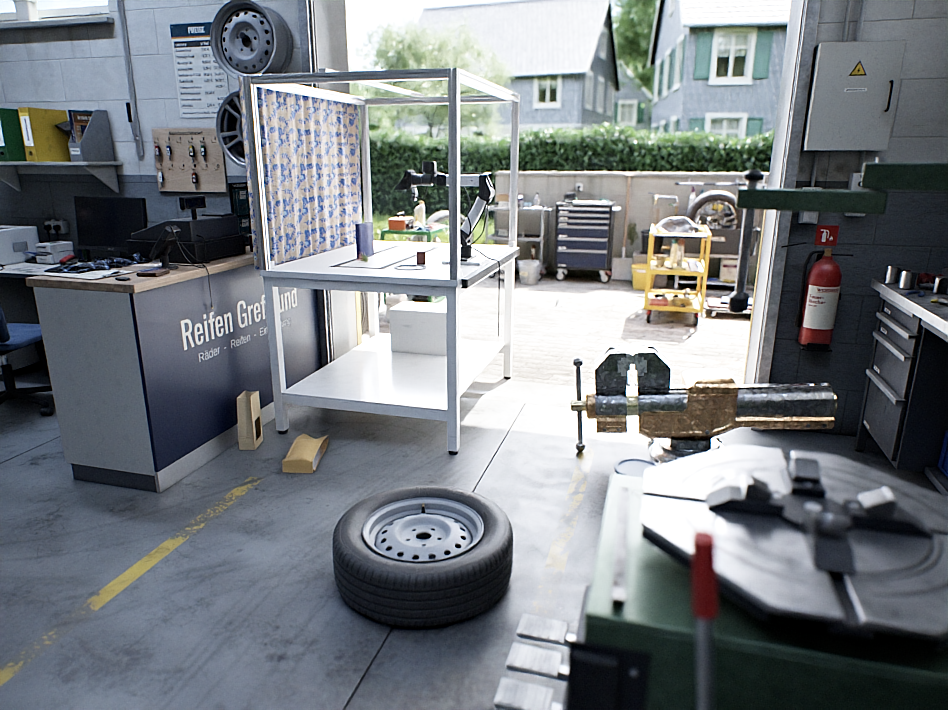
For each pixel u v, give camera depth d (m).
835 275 3.222
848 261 3.324
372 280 3.157
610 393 3.198
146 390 2.791
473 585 2.074
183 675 1.895
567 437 3.520
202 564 2.413
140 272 2.838
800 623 1.205
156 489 2.928
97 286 2.713
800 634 1.177
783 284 3.435
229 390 3.342
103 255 4.568
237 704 1.794
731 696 1.194
